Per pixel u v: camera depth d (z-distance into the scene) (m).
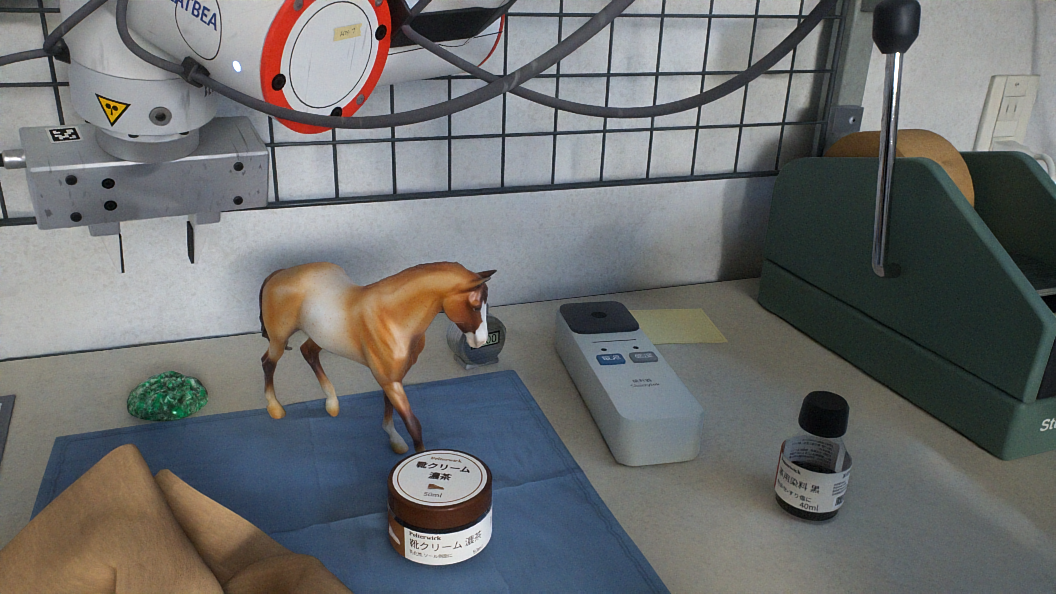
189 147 0.506
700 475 0.585
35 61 0.639
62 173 0.475
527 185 0.820
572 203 0.845
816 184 0.765
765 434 0.638
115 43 0.436
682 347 0.772
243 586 0.436
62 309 0.715
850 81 0.841
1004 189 0.697
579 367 0.673
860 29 0.822
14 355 0.716
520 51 0.766
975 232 0.611
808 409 0.522
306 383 0.686
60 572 0.371
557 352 0.752
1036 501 0.571
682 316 0.835
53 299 0.710
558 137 0.812
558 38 0.712
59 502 0.399
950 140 0.984
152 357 0.718
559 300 0.864
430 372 0.710
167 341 0.757
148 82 0.452
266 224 0.747
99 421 0.622
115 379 0.681
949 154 0.715
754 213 0.927
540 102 0.363
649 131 0.843
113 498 0.394
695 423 0.583
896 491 0.576
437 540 0.475
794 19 0.851
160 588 0.384
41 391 0.659
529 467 0.585
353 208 0.769
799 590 0.483
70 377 0.681
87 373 0.688
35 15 0.628
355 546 0.503
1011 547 0.525
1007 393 0.605
